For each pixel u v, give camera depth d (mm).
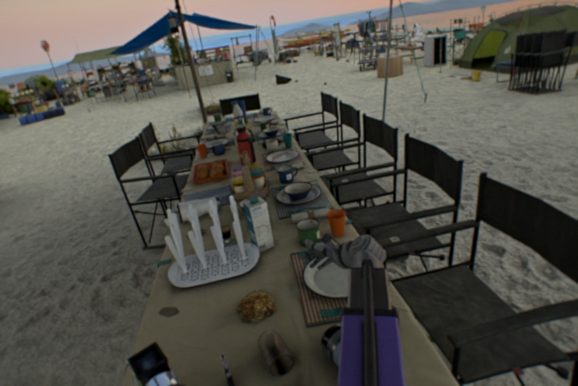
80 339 2042
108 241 3149
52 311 2323
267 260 1285
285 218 1559
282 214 1590
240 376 854
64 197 4441
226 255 1329
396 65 9292
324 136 3642
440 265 2185
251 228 1316
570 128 4003
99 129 8830
